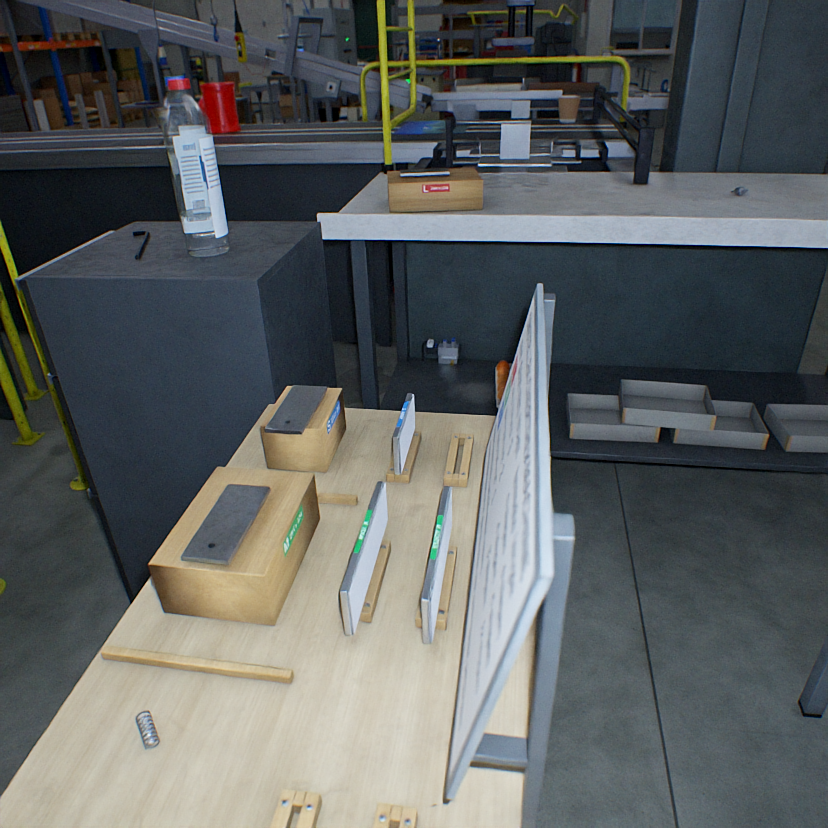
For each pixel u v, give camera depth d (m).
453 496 0.883
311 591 0.742
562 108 3.039
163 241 1.376
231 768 0.562
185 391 1.275
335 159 2.767
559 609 0.383
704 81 1.958
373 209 1.720
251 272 1.171
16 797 0.542
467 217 1.478
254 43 5.566
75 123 11.646
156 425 1.329
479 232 1.491
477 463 0.948
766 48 1.888
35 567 1.942
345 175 2.824
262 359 1.209
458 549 0.793
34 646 1.683
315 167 2.827
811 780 1.311
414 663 0.652
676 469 2.260
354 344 3.253
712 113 1.998
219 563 0.667
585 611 1.729
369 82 5.094
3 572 1.926
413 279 2.273
